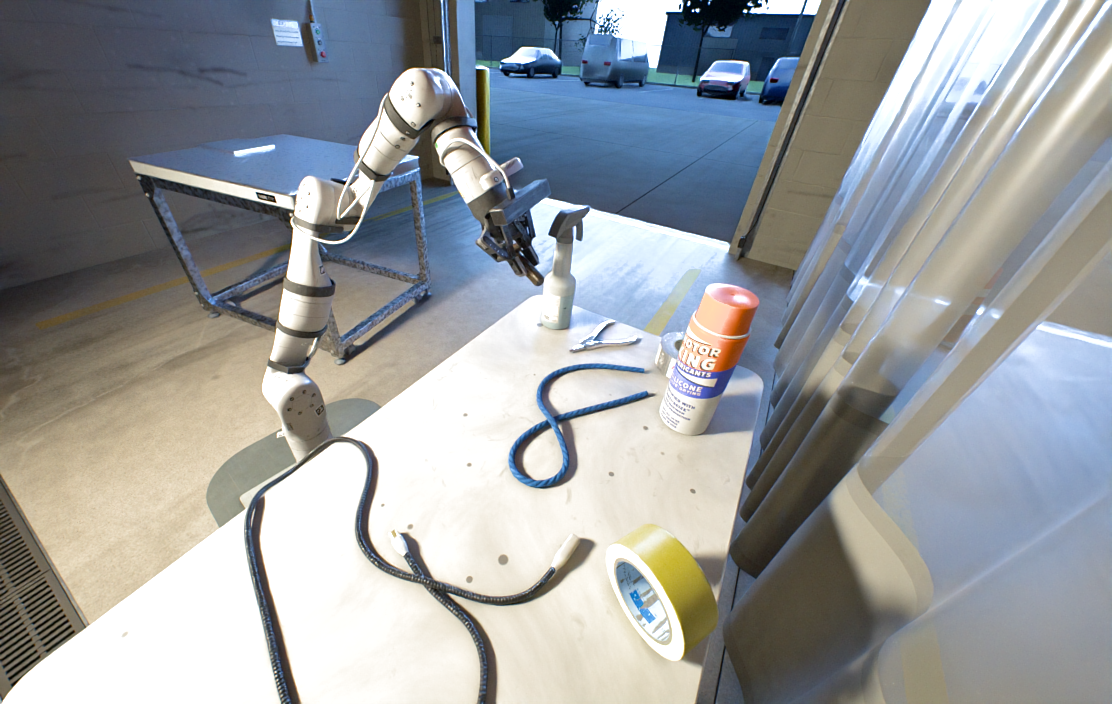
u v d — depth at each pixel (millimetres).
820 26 2360
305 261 770
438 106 609
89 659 383
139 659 385
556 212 3793
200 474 1350
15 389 1607
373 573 459
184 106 2546
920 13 2138
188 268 1900
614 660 407
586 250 3097
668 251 3178
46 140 2129
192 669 381
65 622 1003
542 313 885
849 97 2434
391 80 3692
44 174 2163
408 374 1819
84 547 1142
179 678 376
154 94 2413
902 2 2154
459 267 2729
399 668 391
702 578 377
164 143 2528
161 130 2495
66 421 1495
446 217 3507
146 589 433
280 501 523
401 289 2440
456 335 2086
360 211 791
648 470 597
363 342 1991
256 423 1540
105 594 1052
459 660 399
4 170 2049
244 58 2719
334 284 837
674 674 400
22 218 2152
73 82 2137
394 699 373
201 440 1462
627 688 389
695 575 377
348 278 2512
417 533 500
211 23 2517
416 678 386
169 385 1675
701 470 603
